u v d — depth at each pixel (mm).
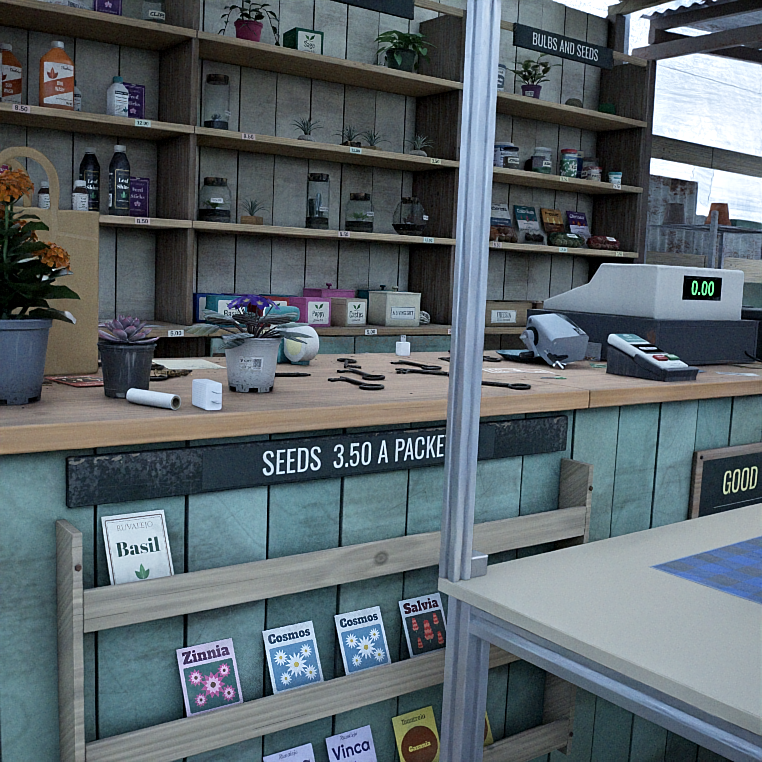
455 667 1168
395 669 1315
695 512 1798
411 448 1350
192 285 2965
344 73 3314
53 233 1409
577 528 1512
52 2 2659
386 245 3738
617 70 4260
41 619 1068
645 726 1814
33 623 1063
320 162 3505
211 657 1198
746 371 2001
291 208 3459
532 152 4147
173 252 3029
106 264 3067
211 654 1199
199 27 3154
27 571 1051
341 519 1312
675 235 5001
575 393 1521
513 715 1579
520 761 1503
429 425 1385
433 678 1362
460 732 1155
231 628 1222
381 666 1309
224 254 3318
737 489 1877
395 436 1329
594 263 4425
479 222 1102
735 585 1168
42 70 2650
